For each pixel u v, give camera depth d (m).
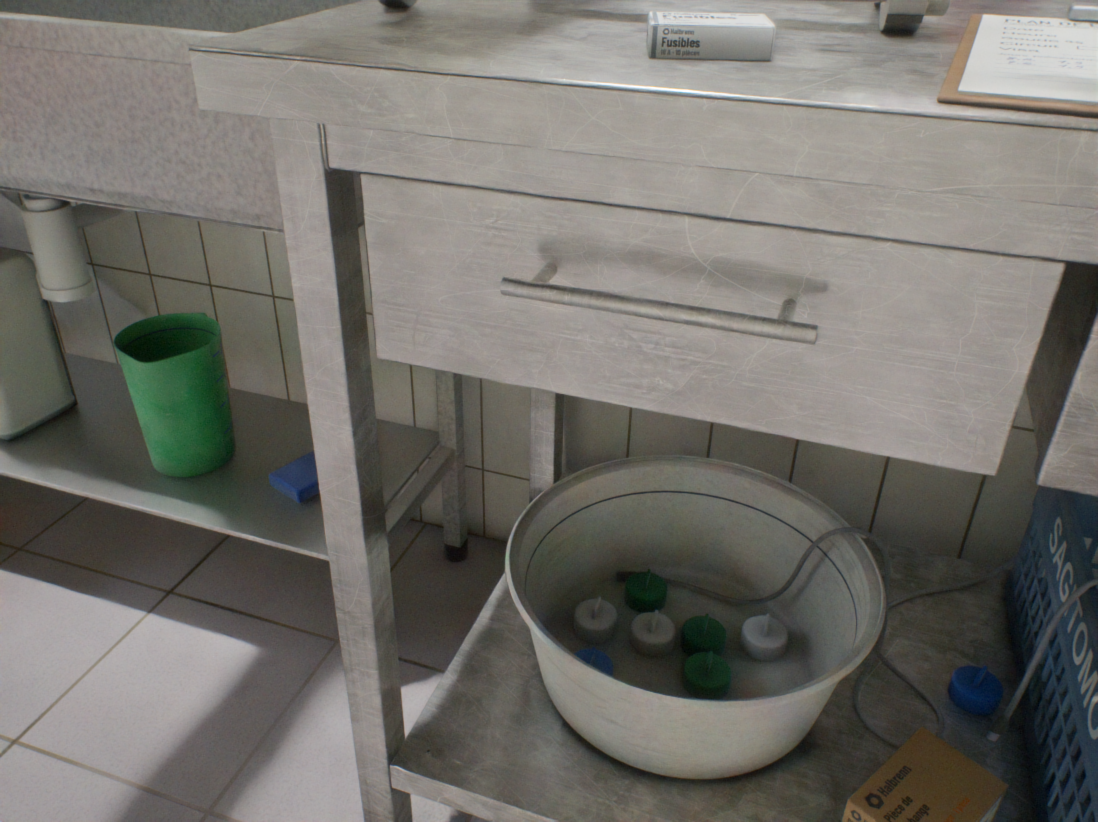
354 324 0.711
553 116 0.525
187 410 1.262
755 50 0.559
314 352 0.713
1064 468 0.573
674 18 0.574
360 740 0.945
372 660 0.874
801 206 0.537
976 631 1.125
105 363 1.608
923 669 1.072
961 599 1.173
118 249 1.547
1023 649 1.061
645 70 0.537
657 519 1.178
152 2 1.250
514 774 0.942
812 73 0.534
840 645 1.004
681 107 0.498
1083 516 1.105
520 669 1.062
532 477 1.376
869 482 1.277
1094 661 0.821
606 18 0.702
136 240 1.524
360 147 0.617
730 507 1.154
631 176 0.563
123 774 1.169
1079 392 0.547
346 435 0.744
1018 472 1.197
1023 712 1.014
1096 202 0.453
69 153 0.987
